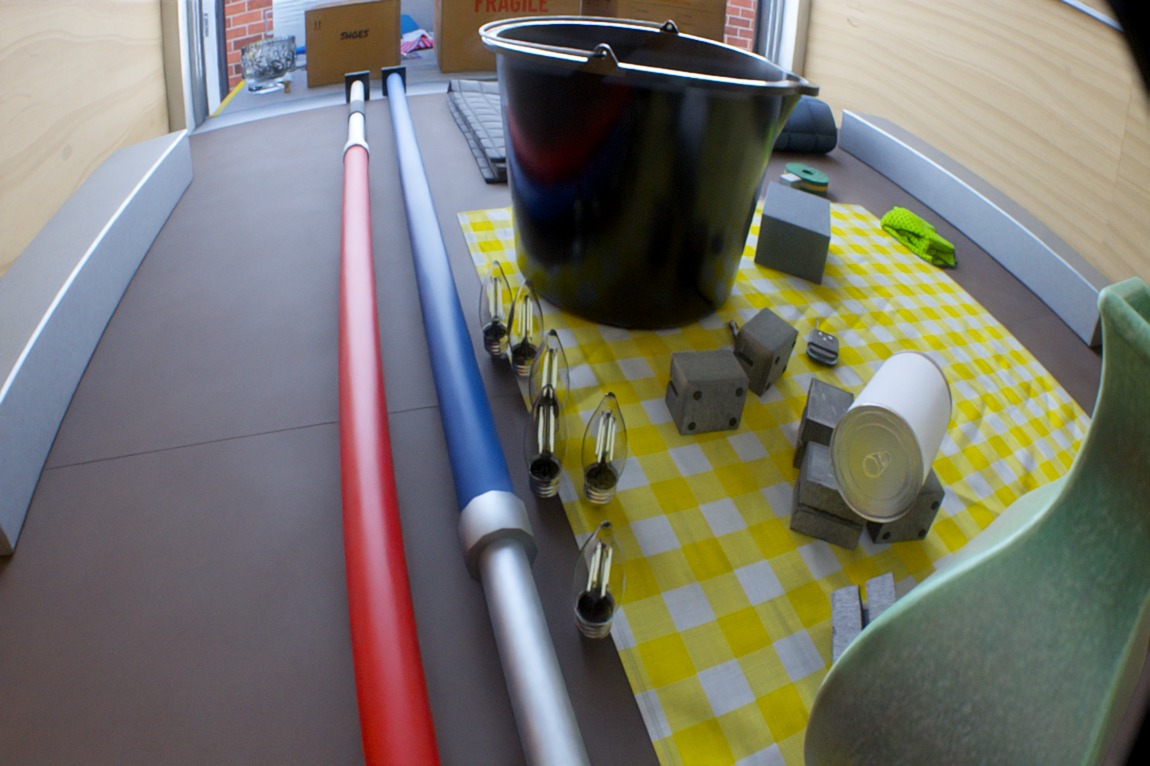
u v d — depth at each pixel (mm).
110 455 482
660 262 617
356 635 329
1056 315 871
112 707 304
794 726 341
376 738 279
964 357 697
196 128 1427
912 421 368
